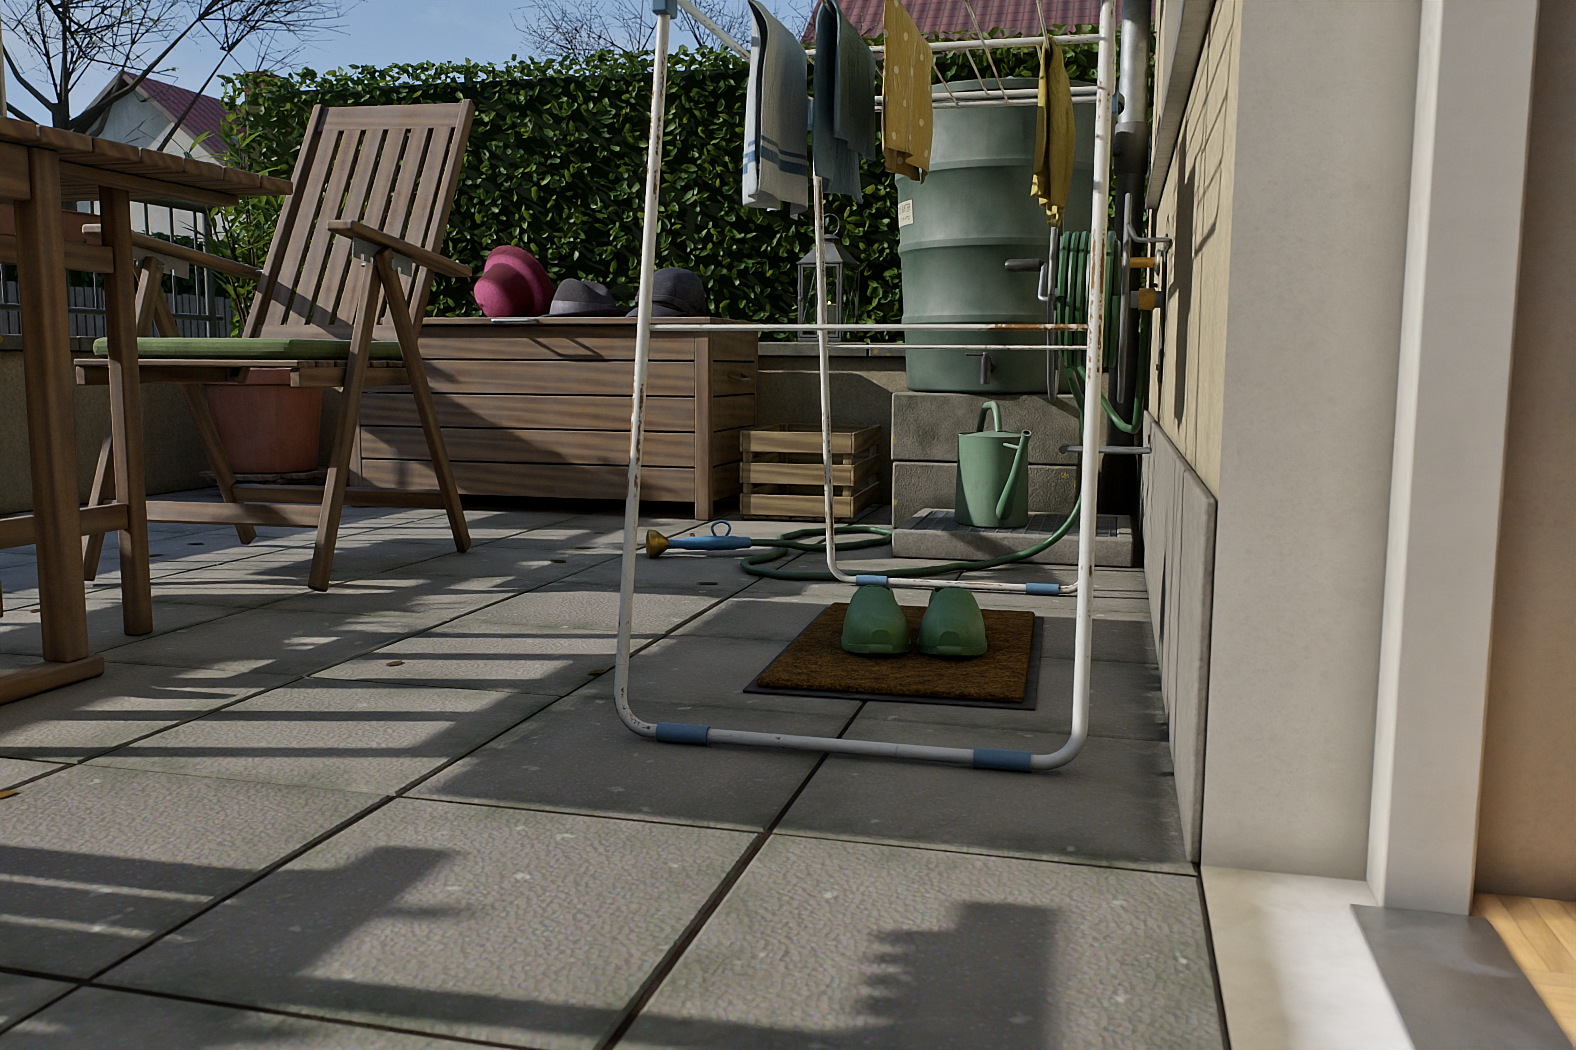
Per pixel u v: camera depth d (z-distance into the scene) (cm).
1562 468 99.9
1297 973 90.7
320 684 170.4
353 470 376.4
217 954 92.6
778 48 161.2
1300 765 107.4
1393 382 102.2
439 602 228.9
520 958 92.3
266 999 86.1
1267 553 106.0
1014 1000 86.7
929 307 330.5
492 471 365.4
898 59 156.8
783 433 346.2
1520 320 99.4
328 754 140.0
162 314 265.2
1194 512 117.4
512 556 284.3
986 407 302.1
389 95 464.3
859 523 348.1
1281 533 105.6
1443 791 99.2
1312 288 102.9
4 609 219.8
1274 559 106.0
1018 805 125.2
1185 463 146.0
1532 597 101.5
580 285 370.8
